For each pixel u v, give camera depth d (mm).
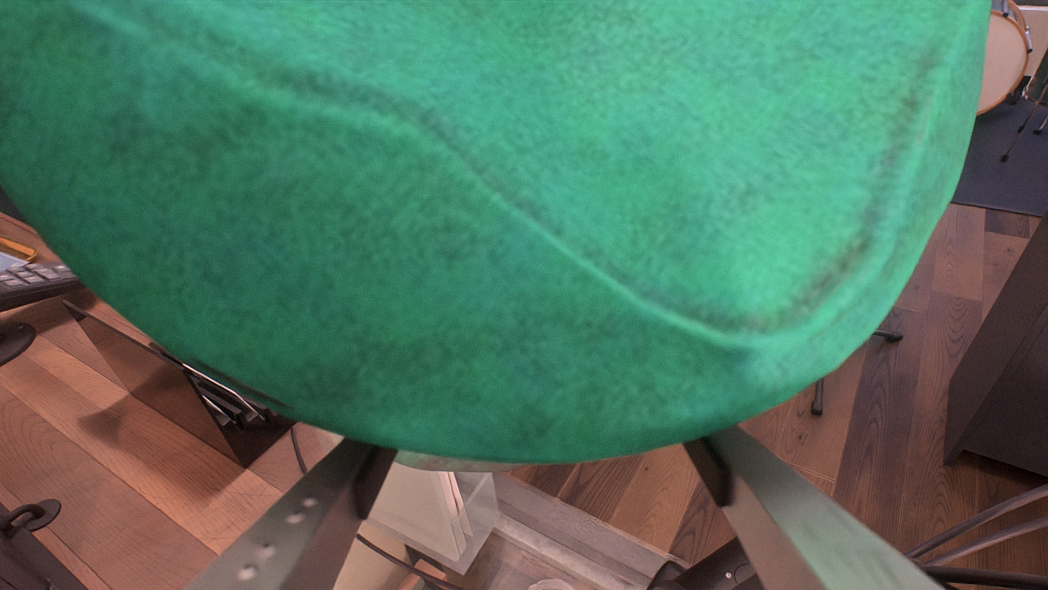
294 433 600
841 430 1693
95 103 91
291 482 558
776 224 105
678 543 1463
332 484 106
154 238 94
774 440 1684
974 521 284
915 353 1908
